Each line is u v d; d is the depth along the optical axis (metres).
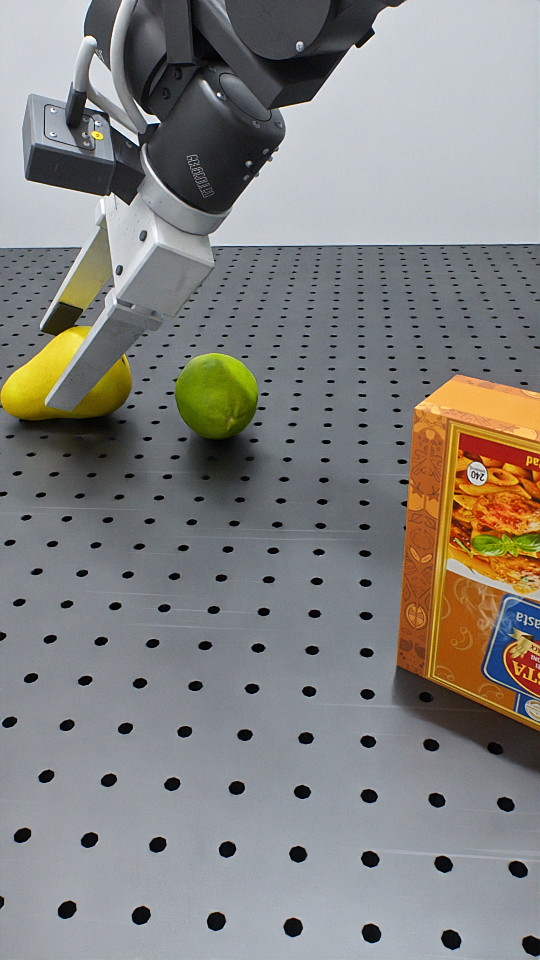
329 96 0.896
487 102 0.884
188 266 0.430
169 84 0.398
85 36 0.406
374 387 0.609
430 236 0.964
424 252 0.942
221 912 0.256
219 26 0.370
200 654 0.360
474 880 0.263
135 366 0.661
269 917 0.254
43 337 0.729
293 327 0.731
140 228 0.430
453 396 0.292
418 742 0.313
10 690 0.344
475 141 0.905
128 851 0.276
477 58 0.862
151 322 0.464
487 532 0.289
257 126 0.390
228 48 0.372
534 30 0.844
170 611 0.387
